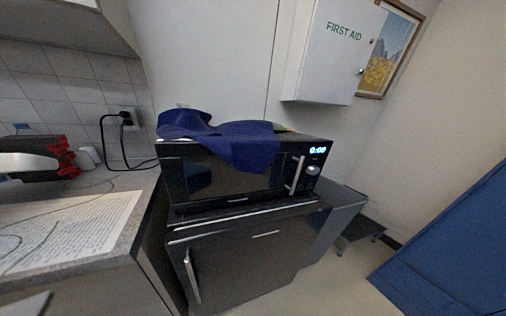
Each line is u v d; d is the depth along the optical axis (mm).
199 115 486
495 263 516
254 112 800
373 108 1096
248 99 753
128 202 387
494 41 701
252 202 505
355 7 566
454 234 592
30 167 328
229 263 477
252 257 511
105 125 603
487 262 531
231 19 570
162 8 497
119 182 484
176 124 418
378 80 959
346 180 1485
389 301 841
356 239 1023
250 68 681
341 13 561
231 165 349
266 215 450
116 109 557
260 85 736
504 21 674
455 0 782
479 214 532
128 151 683
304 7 571
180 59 581
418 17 810
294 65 662
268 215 450
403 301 781
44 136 427
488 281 534
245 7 566
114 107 552
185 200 391
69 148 603
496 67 705
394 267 798
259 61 679
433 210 959
